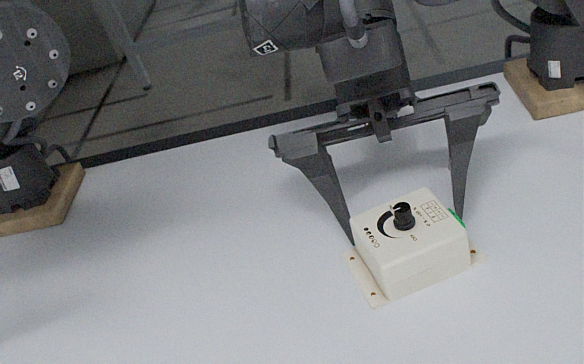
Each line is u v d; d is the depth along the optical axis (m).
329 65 0.326
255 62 2.494
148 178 0.572
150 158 0.603
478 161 0.461
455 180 0.387
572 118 0.474
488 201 0.421
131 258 0.476
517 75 0.516
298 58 2.411
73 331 0.425
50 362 0.406
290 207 0.476
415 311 0.360
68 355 0.407
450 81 0.577
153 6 3.596
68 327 0.430
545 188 0.417
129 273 0.462
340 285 0.393
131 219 0.522
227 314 0.399
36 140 0.540
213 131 0.621
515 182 0.430
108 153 0.643
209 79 2.476
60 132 2.436
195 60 2.692
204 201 0.515
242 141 0.582
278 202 0.486
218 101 2.281
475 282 0.366
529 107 0.490
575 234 0.376
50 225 0.545
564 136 0.458
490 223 0.403
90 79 2.851
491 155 0.462
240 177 0.531
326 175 0.405
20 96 0.277
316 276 0.406
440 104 0.403
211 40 2.849
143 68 2.510
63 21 2.542
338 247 0.423
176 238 0.482
